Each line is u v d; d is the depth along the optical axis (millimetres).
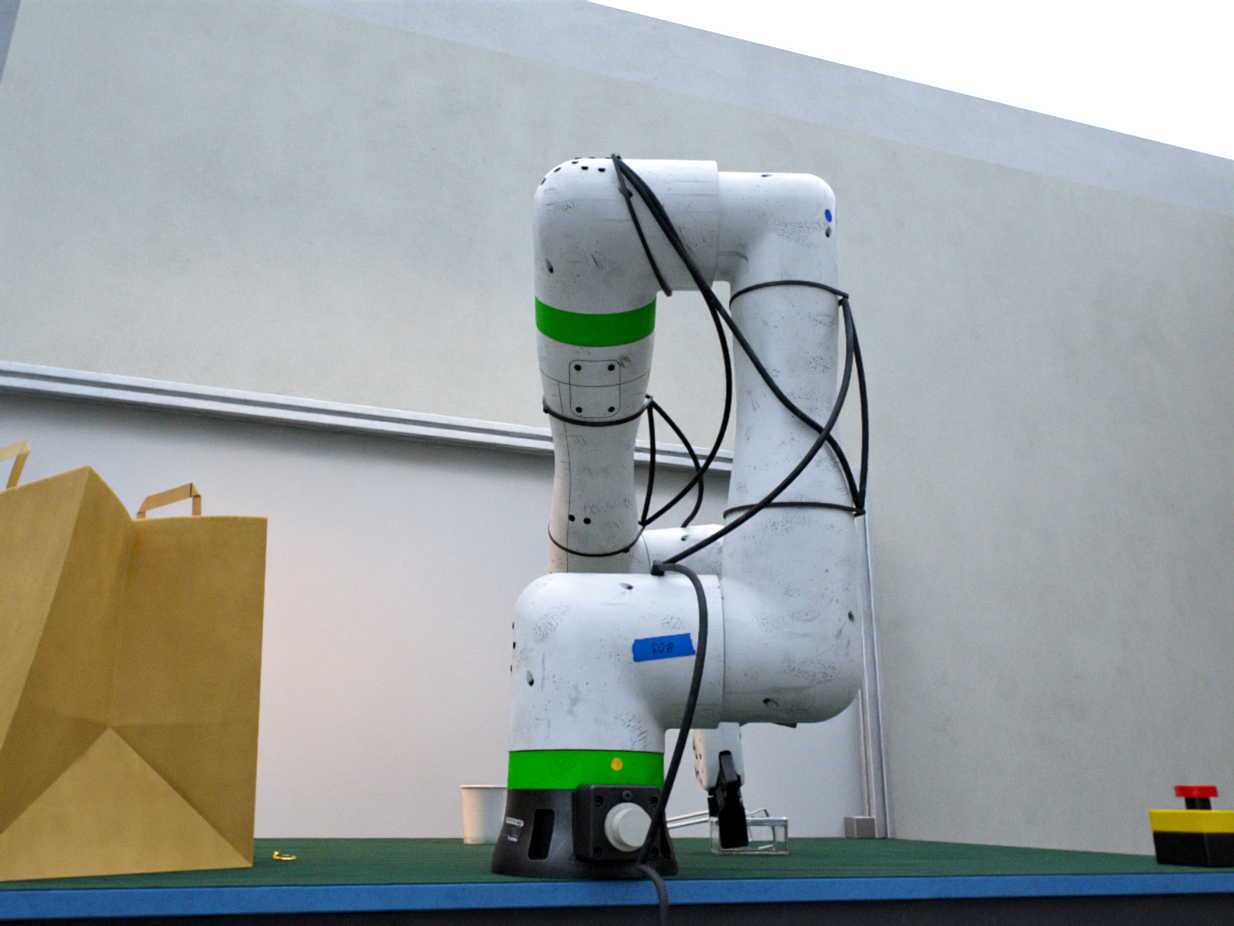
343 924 695
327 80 2037
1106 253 2577
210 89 1952
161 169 1873
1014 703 2088
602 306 954
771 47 2437
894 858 1099
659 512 1137
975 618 2122
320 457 1671
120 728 824
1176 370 2527
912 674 2036
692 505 1864
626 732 813
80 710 786
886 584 2081
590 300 950
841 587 856
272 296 1864
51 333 1724
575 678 818
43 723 745
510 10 2231
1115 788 2101
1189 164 2784
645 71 2296
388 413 1690
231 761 865
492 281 2013
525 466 1782
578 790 775
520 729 830
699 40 2374
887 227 2377
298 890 684
